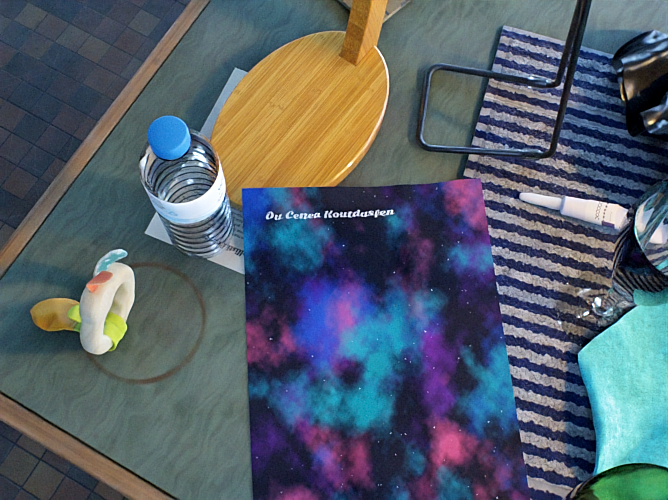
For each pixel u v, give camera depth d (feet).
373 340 2.163
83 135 5.491
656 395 2.105
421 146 2.355
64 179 2.306
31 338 2.139
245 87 2.355
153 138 1.709
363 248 2.255
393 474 2.028
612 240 2.273
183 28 2.497
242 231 2.263
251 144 2.290
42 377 2.104
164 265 2.222
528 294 2.209
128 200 2.287
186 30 2.497
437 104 2.427
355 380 2.121
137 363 2.124
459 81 2.458
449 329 2.165
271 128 2.310
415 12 2.542
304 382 2.116
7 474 4.701
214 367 2.126
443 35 2.515
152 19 5.838
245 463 2.042
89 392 2.094
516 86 2.441
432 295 2.198
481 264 2.234
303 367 2.130
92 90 5.617
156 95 2.409
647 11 2.570
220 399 2.097
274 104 2.338
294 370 2.128
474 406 2.095
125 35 5.783
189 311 2.178
